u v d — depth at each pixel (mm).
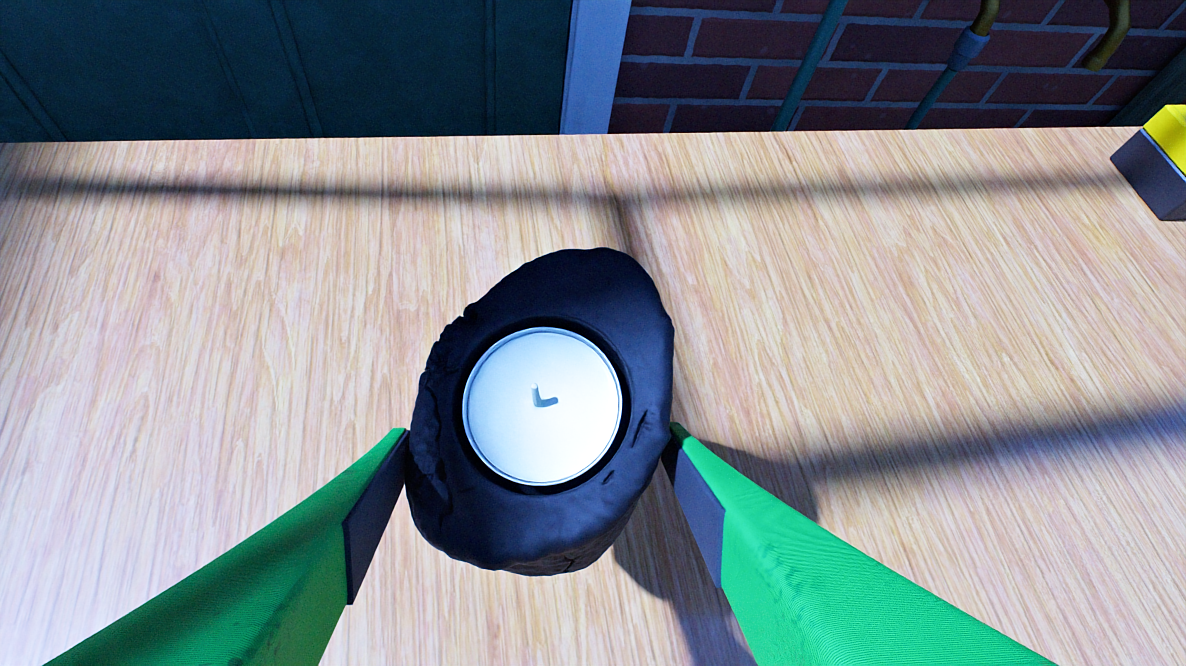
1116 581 322
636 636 278
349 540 110
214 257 353
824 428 346
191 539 275
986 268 428
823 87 1028
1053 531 332
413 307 352
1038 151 506
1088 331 410
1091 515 340
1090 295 428
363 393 322
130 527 275
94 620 255
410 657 263
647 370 148
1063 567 322
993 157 494
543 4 839
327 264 360
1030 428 364
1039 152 506
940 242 436
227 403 310
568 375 157
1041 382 383
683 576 295
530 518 144
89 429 294
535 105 977
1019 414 368
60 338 316
